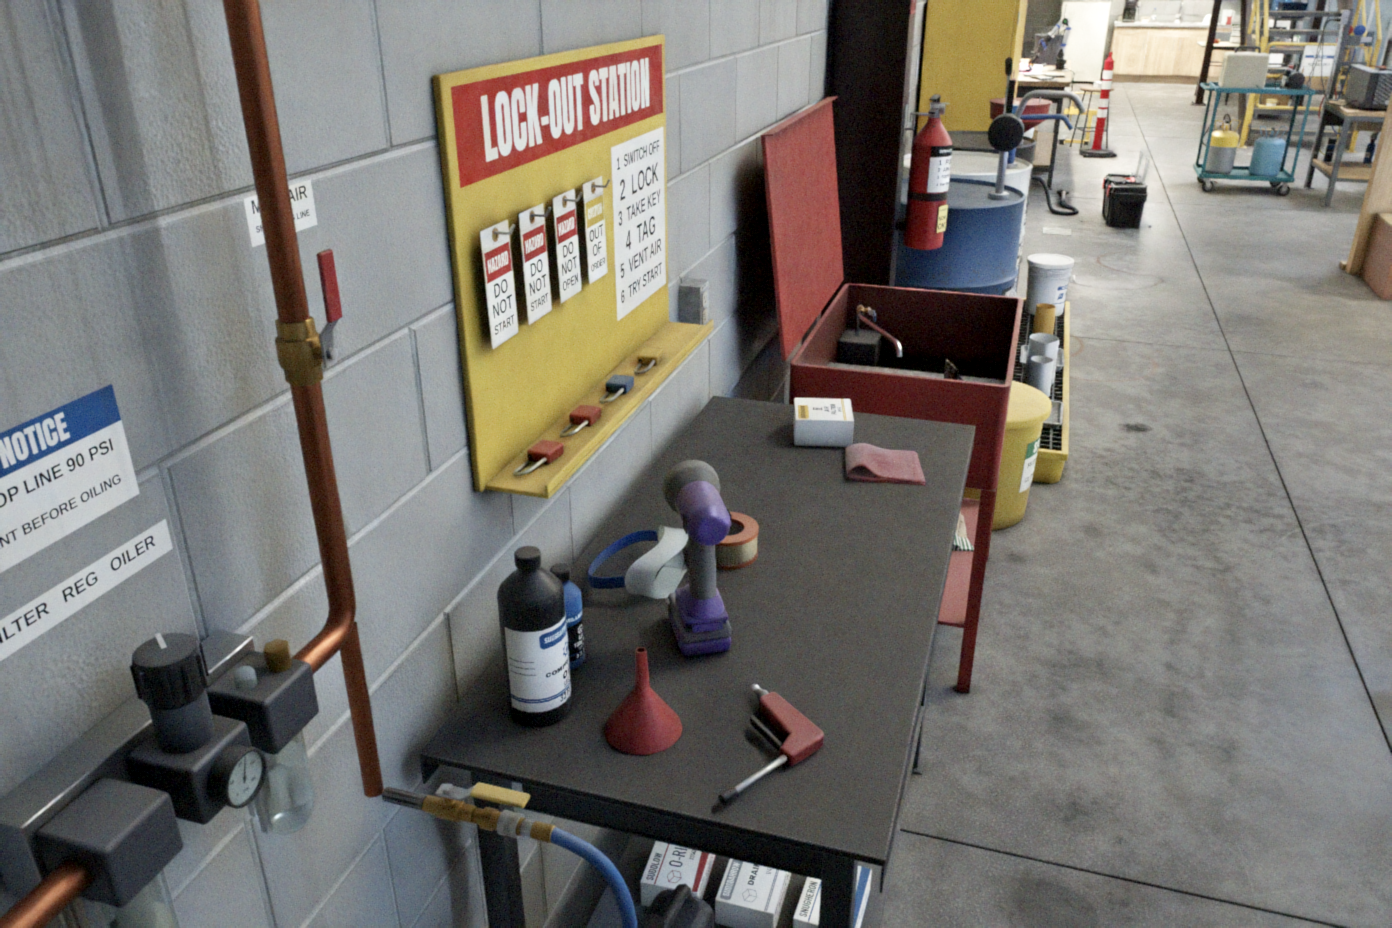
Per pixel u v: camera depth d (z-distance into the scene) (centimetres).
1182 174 996.9
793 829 124.7
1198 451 435.5
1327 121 914.7
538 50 150.6
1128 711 284.9
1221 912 224.8
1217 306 617.5
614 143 177.9
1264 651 309.6
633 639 159.6
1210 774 262.9
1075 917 223.6
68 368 82.6
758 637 160.0
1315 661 305.1
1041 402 366.3
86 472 85.4
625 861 211.6
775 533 189.0
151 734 90.3
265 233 91.6
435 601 142.3
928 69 561.1
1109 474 416.1
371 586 127.1
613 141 177.4
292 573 112.5
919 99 585.2
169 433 93.5
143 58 85.8
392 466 128.3
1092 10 1680.6
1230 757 268.5
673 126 208.6
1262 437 448.2
